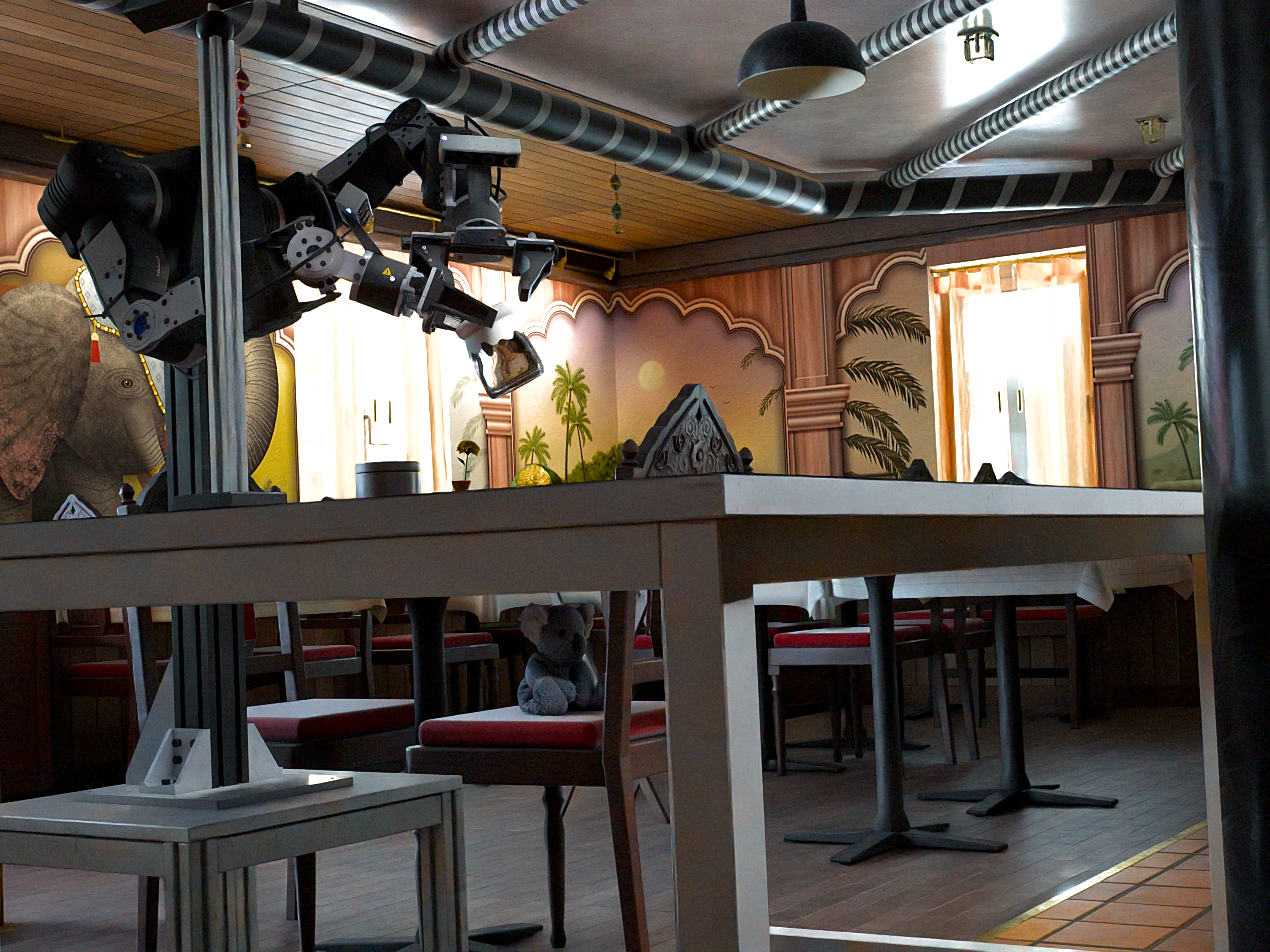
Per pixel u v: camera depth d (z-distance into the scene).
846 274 8.768
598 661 9.181
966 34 5.598
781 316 8.957
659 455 2.980
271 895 4.160
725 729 1.086
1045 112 6.683
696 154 6.610
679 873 1.101
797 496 1.161
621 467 2.922
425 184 2.183
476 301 1.844
